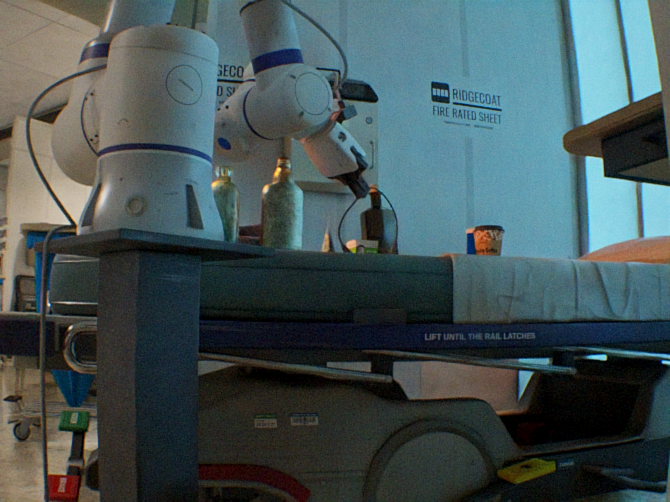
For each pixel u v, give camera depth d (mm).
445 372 2269
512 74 2982
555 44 3072
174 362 823
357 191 1368
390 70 2817
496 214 2883
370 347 1092
